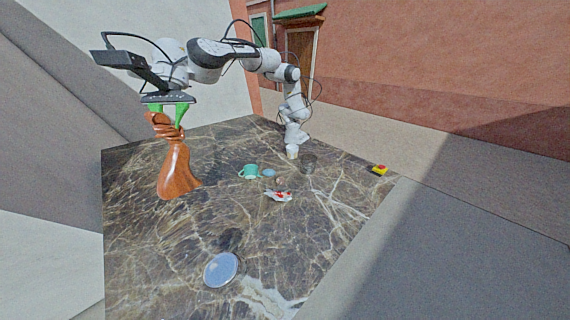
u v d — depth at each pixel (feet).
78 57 4.879
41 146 2.409
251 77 9.055
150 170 2.993
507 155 7.741
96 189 2.803
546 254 3.887
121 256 1.749
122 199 2.406
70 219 1.964
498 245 4.048
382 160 7.146
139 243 1.869
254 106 10.438
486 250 3.937
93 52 0.935
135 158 3.309
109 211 2.225
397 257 3.758
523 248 3.998
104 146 4.423
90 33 4.764
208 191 2.579
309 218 2.199
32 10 4.016
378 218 4.640
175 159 1.387
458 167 6.819
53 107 3.541
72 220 1.978
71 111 4.196
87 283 2.562
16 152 1.980
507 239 4.187
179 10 5.669
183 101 1.411
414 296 3.157
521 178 6.286
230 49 1.508
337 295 3.145
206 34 6.572
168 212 2.232
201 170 3.025
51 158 2.410
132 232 1.979
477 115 8.537
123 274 1.610
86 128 4.247
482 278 3.438
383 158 7.286
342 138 8.911
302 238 1.960
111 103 5.959
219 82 8.066
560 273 3.549
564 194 5.594
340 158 3.471
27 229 1.650
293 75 2.353
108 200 2.385
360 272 3.484
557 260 3.777
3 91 2.546
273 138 4.204
